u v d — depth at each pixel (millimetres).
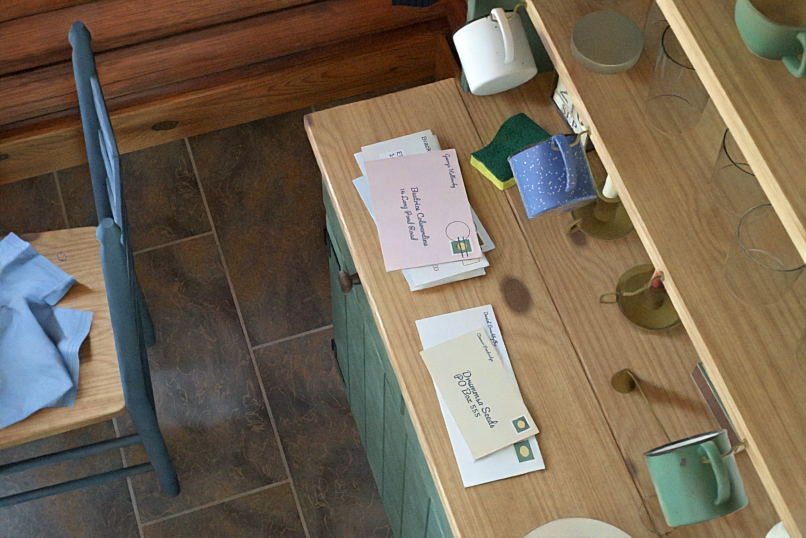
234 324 2643
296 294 2682
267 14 2681
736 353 1267
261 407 2551
